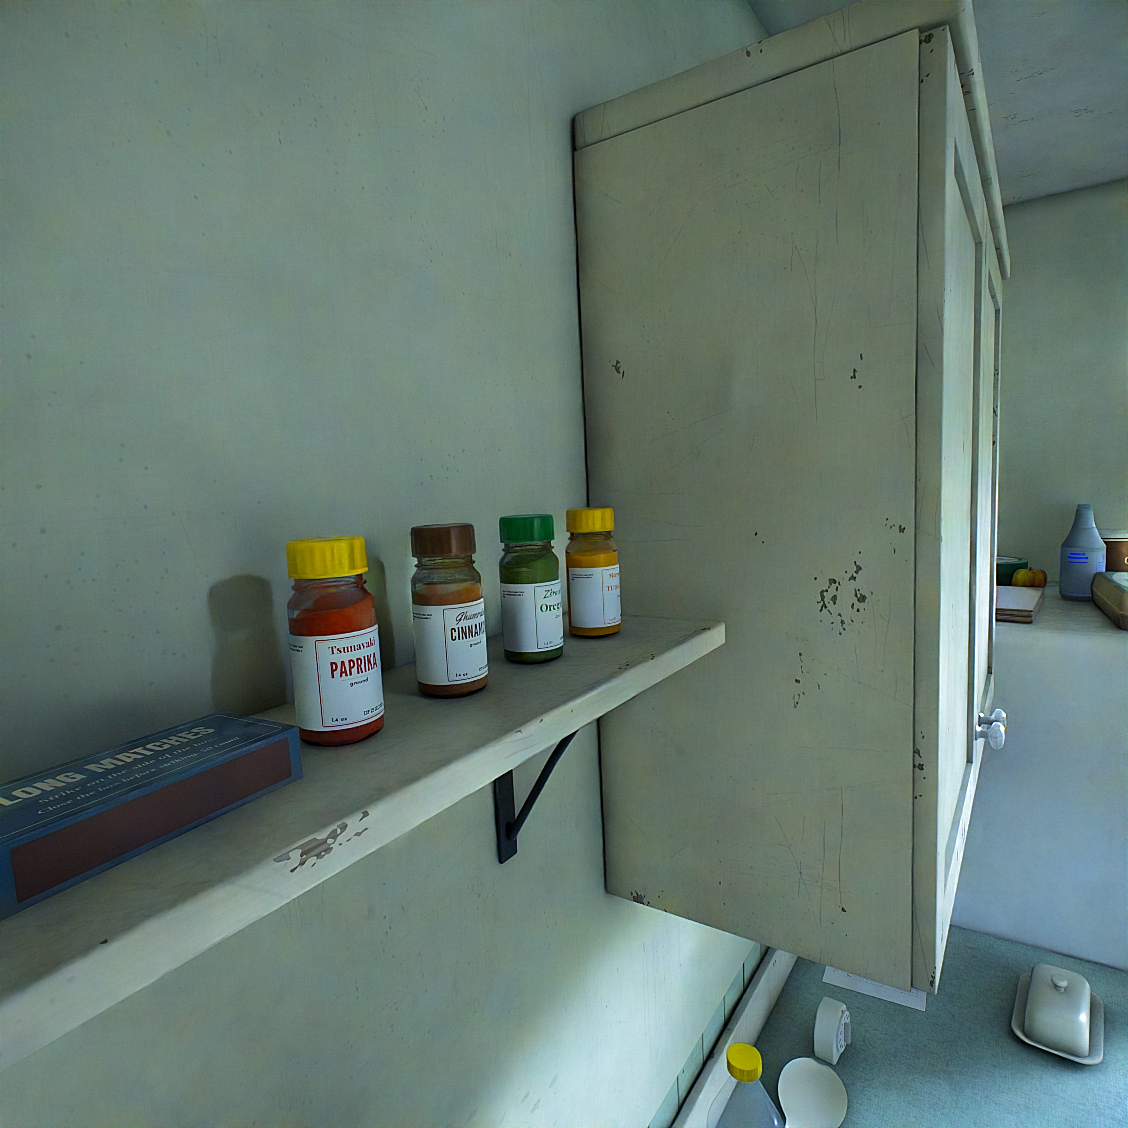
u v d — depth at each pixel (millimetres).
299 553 341
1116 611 1305
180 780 267
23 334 317
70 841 234
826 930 631
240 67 399
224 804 283
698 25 916
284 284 425
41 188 321
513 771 625
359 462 476
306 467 441
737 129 588
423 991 538
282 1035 436
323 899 460
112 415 348
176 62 370
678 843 705
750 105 580
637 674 473
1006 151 1623
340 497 463
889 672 574
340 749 348
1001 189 1850
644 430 670
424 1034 540
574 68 680
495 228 587
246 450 408
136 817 253
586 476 715
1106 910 1303
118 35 346
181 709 380
